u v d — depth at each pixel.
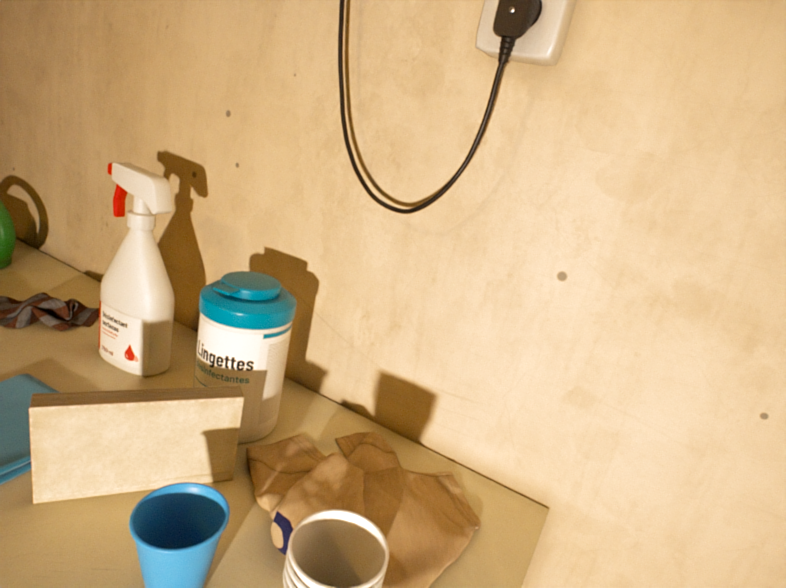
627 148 0.482
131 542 0.423
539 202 0.531
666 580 0.540
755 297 0.455
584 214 0.512
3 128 0.994
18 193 1.010
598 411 0.541
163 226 0.817
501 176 0.544
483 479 0.612
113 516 0.444
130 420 0.444
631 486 0.539
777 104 0.423
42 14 0.870
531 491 0.596
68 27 0.842
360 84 0.603
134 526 0.352
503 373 0.585
